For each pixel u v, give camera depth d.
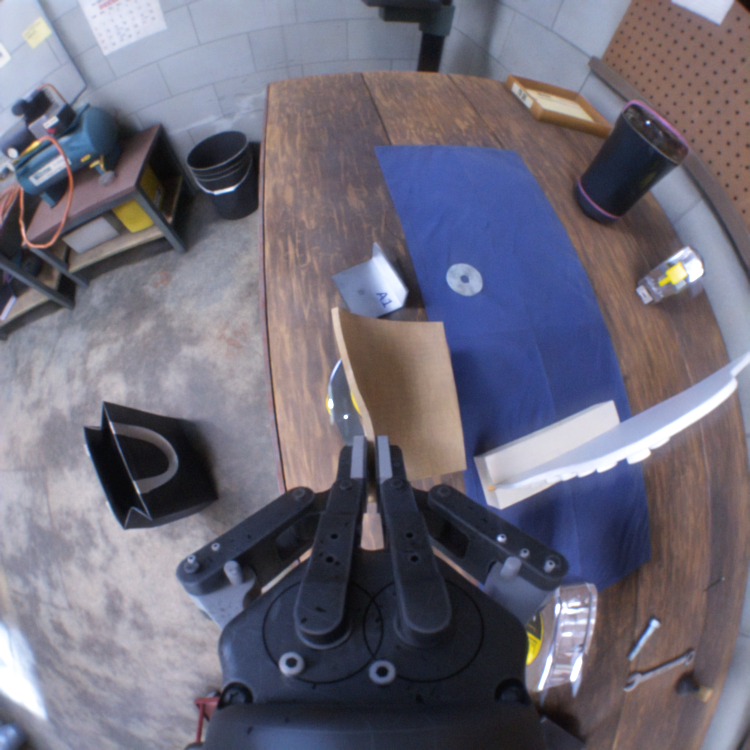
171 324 1.220
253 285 1.270
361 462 0.133
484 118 0.367
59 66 0.399
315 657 0.055
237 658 0.052
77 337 1.195
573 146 0.371
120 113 0.782
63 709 0.621
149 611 0.922
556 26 0.340
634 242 0.321
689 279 0.222
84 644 0.818
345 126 0.345
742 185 0.176
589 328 0.280
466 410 0.257
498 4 0.441
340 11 0.645
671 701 0.160
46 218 0.803
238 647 0.055
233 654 0.053
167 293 1.256
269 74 0.881
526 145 0.355
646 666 0.187
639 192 0.242
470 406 0.258
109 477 0.696
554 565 0.072
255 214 1.367
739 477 0.245
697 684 0.146
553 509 0.237
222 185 1.111
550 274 0.293
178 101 0.863
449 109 0.369
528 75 0.529
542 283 0.290
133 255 1.309
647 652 0.193
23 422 1.072
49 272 1.091
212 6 0.494
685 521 0.234
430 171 0.323
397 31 0.757
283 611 0.066
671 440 0.257
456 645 0.056
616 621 0.209
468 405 0.258
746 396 0.263
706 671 0.165
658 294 0.273
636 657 0.193
